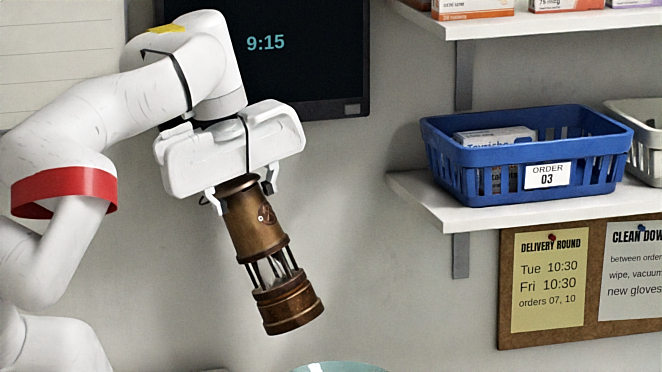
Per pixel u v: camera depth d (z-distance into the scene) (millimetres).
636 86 2500
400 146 2417
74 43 2229
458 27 2124
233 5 2236
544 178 2258
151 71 2008
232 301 2411
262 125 2226
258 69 2272
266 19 2255
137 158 2309
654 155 2300
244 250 2269
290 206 2395
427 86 2403
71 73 2240
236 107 2183
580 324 2576
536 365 2589
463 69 2406
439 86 2408
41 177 1887
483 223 2214
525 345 2559
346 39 2296
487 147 2207
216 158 2207
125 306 2366
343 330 2476
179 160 2184
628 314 2595
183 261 2372
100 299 2352
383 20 2355
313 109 2312
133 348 2388
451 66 2404
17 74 2219
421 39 2379
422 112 2412
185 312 2395
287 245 2307
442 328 2523
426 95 2406
